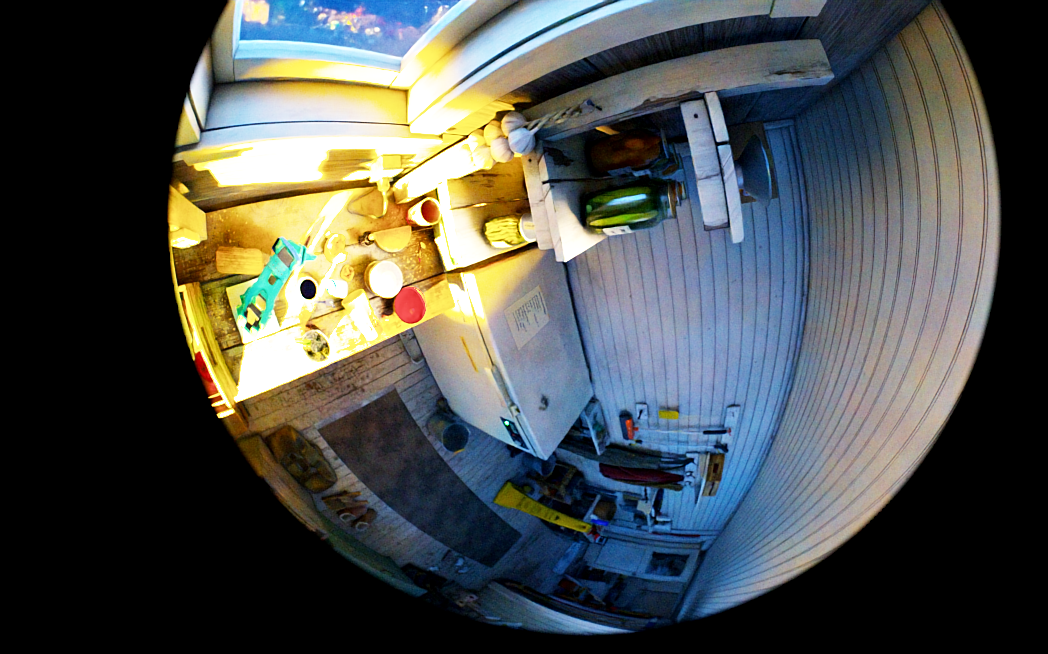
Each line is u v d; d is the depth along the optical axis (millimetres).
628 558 1549
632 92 342
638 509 1457
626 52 336
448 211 553
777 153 958
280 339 262
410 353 1290
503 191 714
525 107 486
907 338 180
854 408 303
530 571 906
